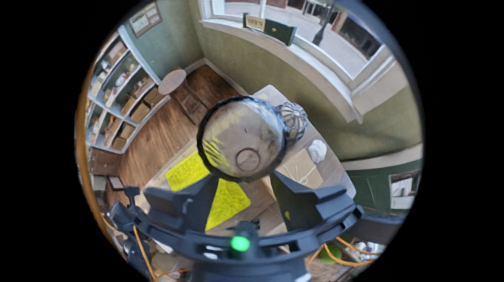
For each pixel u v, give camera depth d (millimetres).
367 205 469
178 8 387
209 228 224
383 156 255
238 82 1263
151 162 1118
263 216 267
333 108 486
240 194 269
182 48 1060
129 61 447
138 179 1011
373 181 378
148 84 893
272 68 670
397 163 148
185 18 619
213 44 970
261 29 431
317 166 314
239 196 267
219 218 240
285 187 79
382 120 222
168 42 796
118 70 407
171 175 277
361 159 438
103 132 572
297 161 233
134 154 1114
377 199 331
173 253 175
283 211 79
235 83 1335
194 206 58
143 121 1197
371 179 397
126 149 1115
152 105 1197
